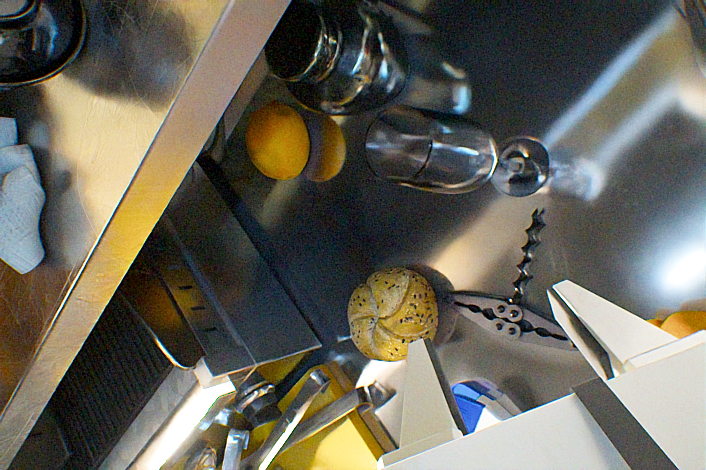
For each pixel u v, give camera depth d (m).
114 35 0.384
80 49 0.394
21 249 0.423
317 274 0.687
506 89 0.539
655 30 0.462
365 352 0.593
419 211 0.599
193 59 0.334
